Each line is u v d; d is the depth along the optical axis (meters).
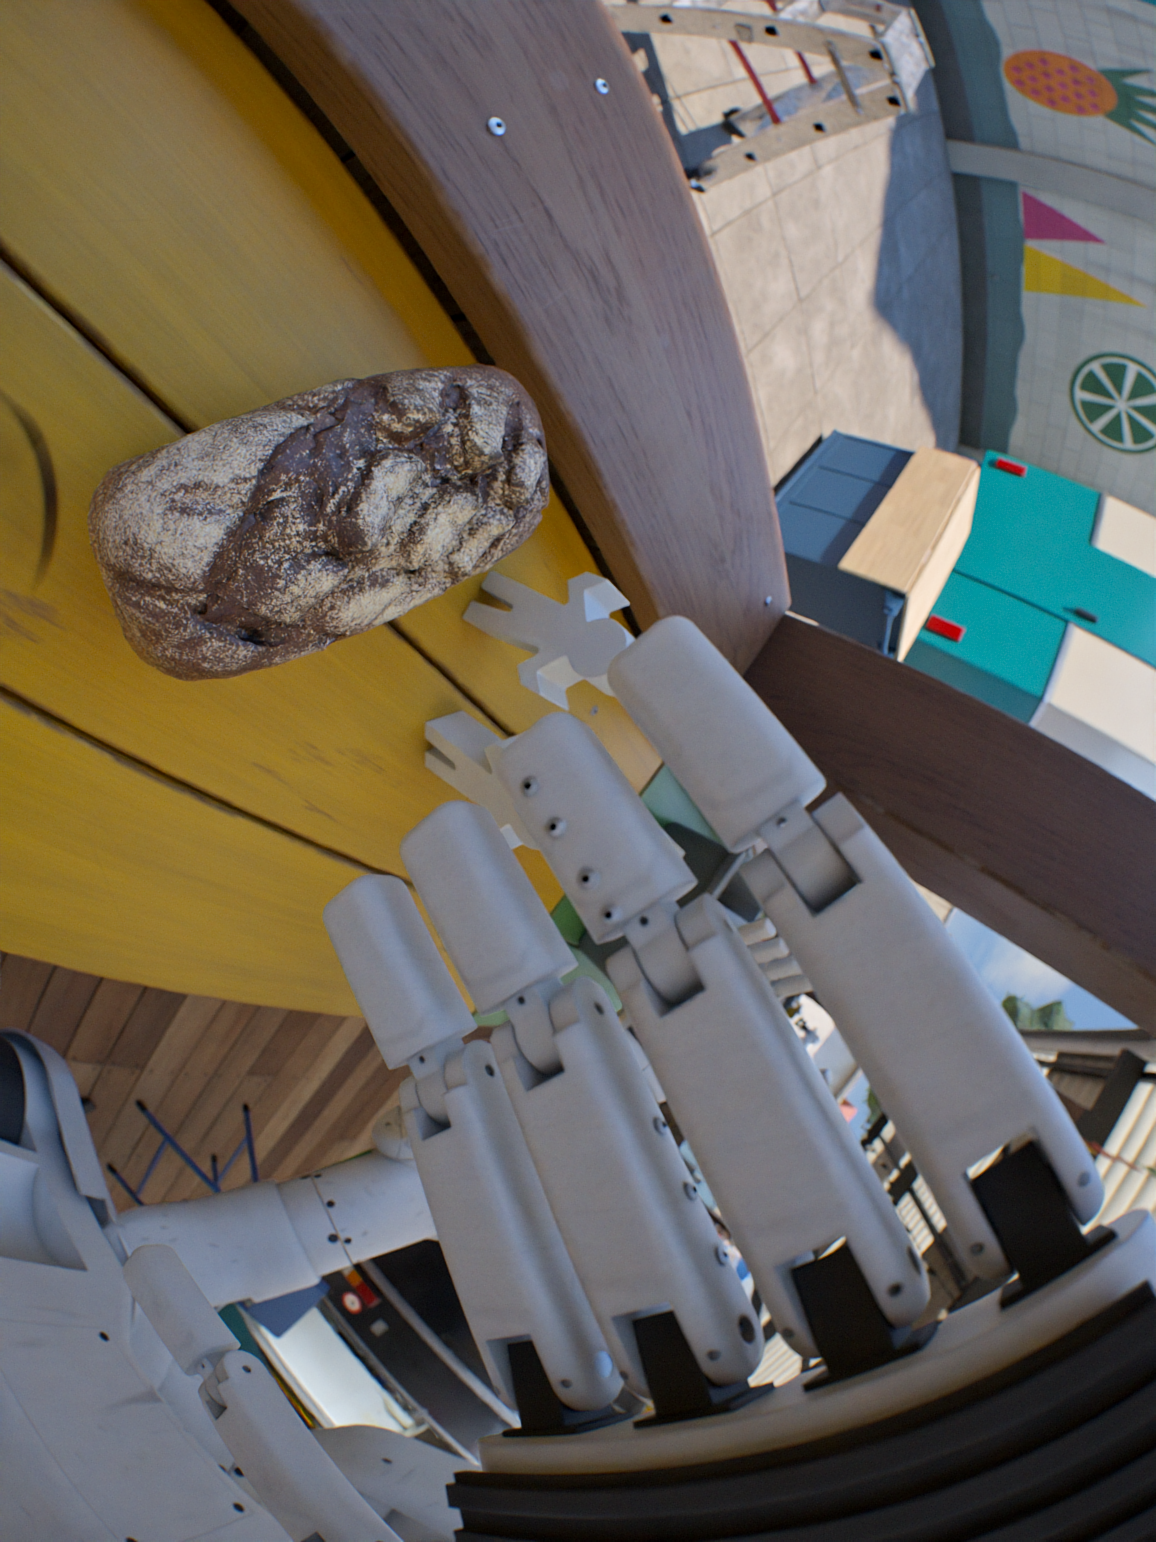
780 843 0.063
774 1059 0.052
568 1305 0.053
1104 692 2.340
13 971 0.981
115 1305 0.167
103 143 0.083
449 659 0.340
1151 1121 1.191
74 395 0.140
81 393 0.142
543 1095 0.064
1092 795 0.349
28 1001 1.033
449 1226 0.062
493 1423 1.687
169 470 0.120
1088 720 2.355
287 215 0.151
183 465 0.121
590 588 0.287
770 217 1.465
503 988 0.072
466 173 0.147
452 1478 0.188
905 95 0.520
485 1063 0.078
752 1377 2.678
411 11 0.083
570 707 0.446
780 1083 0.050
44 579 0.166
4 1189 0.183
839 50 0.478
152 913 0.267
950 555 2.120
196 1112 1.628
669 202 0.208
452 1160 0.067
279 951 0.347
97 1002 1.196
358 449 0.149
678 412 0.297
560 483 0.346
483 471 0.180
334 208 0.161
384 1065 2.346
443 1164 0.067
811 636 0.514
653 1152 0.058
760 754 0.063
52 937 0.225
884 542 1.921
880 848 0.055
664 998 0.065
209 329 0.162
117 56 0.054
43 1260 0.166
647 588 0.363
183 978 0.299
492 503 0.195
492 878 0.077
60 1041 1.137
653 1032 0.060
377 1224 0.313
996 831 0.379
